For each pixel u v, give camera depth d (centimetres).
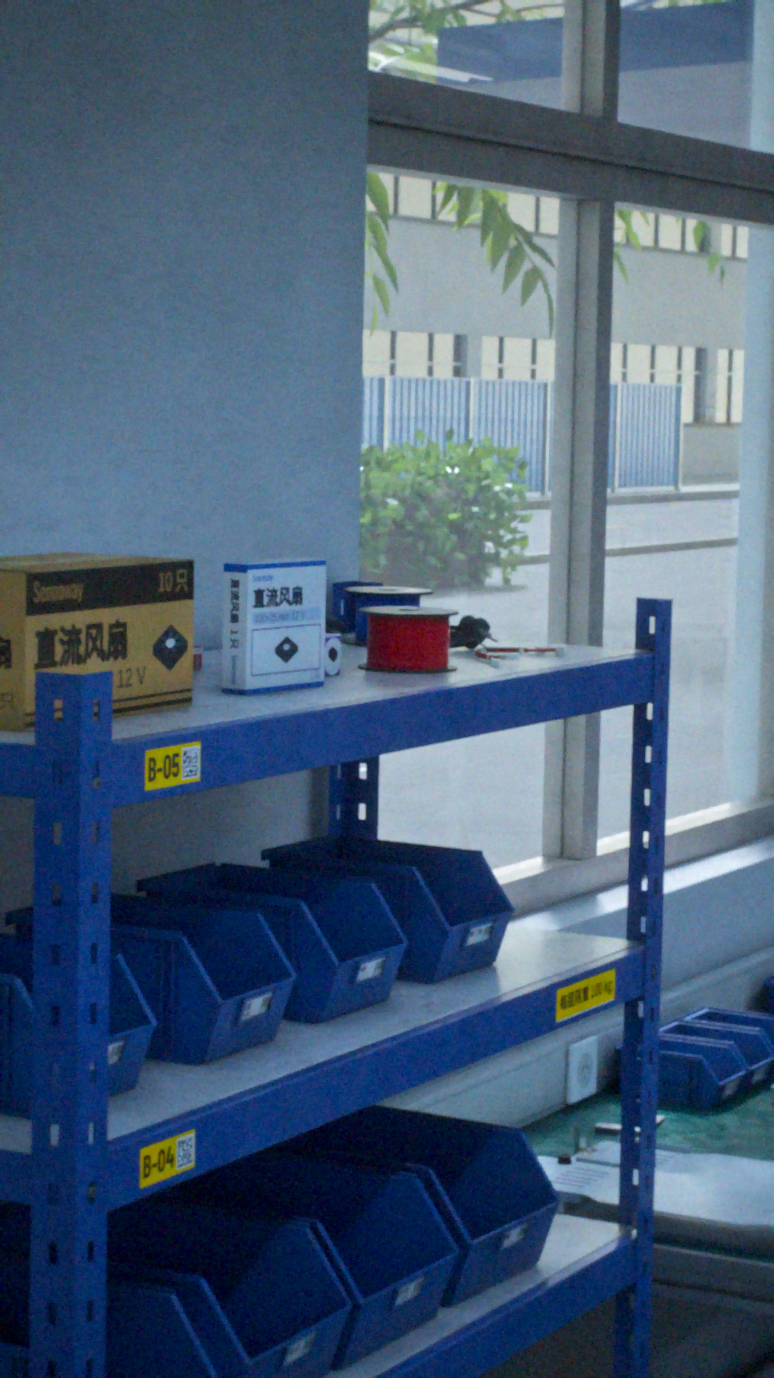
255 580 284.8
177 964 279.7
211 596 340.0
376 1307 299.0
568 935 350.4
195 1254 301.4
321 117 354.2
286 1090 273.8
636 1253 346.8
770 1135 412.0
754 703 539.1
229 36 335.4
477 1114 400.0
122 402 321.8
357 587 348.6
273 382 348.7
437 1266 309.2
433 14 2249.0
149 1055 281.7
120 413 321.6
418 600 344.5
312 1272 295.3
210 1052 279.8
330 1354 294.2
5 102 300.0
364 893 311.1
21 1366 256.1
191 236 331.4
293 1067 279.7
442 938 318.9
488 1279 324.5
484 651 330.6
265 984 291.6
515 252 835.1
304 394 355.1
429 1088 392.5
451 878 333.7
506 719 308.1
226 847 346.6
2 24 298.7
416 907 320.2
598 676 327.2
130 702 265.6
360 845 339.6
